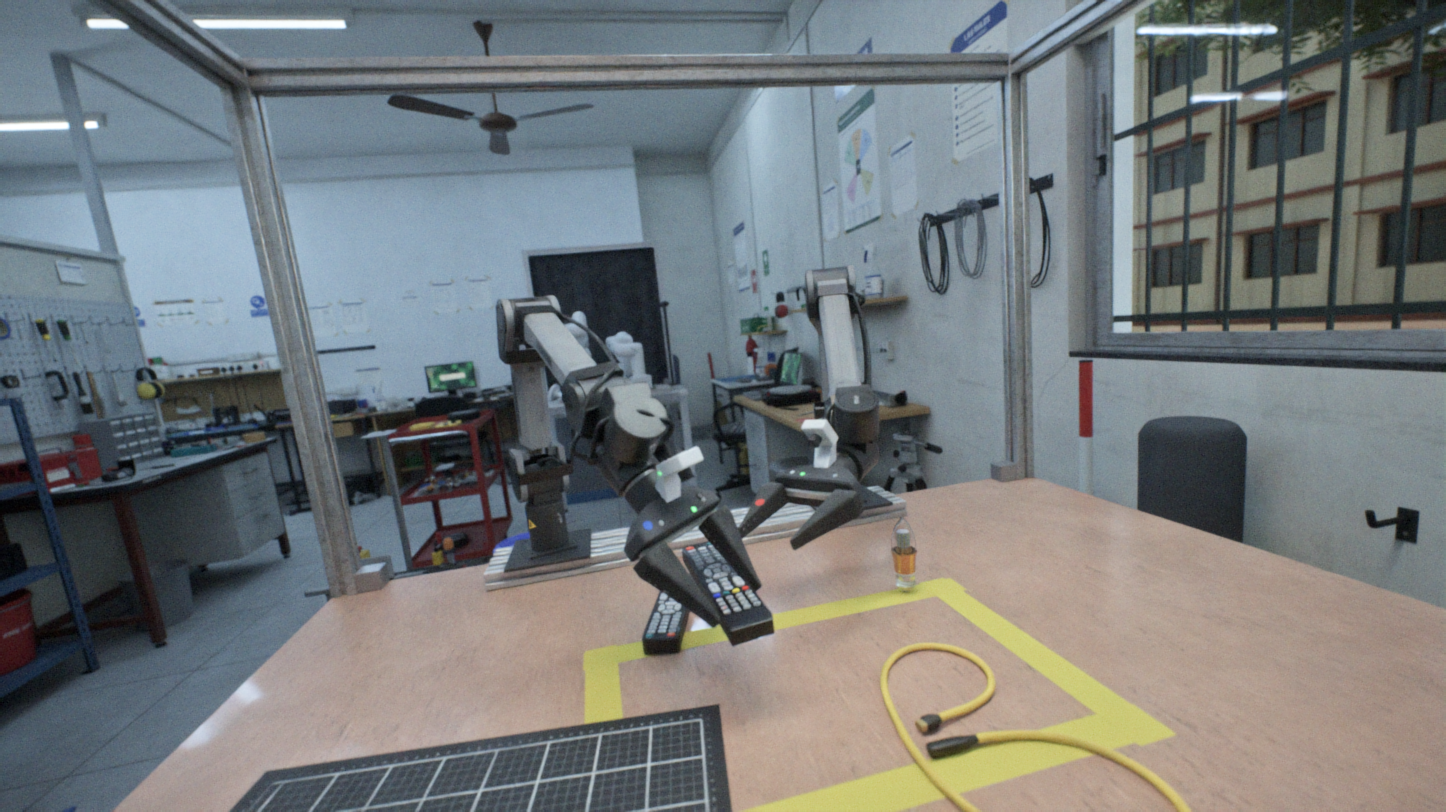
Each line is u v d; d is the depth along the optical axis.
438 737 0.591
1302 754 0.464
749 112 4.503
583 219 5.669
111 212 4.872
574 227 5.662
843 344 0.916
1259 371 1.235
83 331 3.010
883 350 2.794
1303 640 0.605
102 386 3.146
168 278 5.017
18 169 4.706
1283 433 1.206
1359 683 0.536
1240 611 0.668
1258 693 0.536
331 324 5.327
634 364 3.524
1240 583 0.729
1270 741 0.480
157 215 4.942
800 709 0.578
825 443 0.754
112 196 4.859
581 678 0.668
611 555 0.970
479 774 0.529
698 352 6.436
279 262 0.889
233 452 3.215
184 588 2.893
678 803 0.474
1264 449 1.245
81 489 2.466
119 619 2.592
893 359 2.783
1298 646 0.596
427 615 0.871
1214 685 0.552
